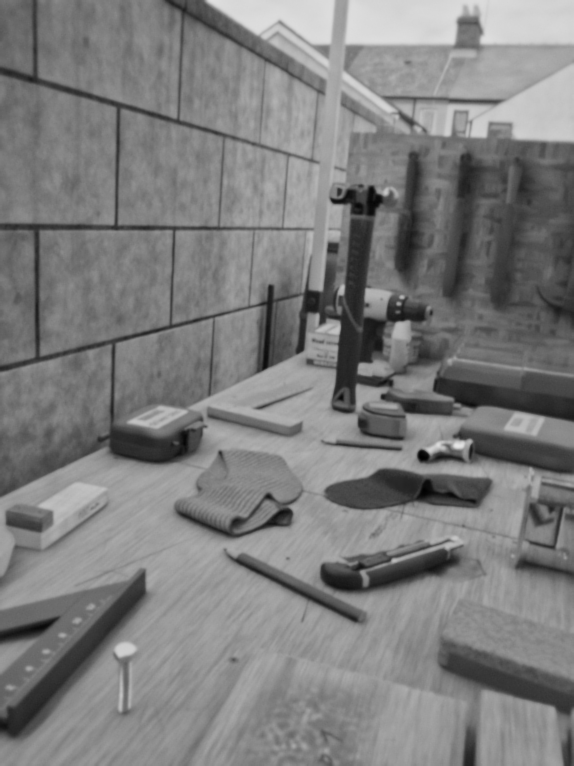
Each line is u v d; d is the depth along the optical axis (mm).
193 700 468
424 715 441
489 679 507
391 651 539
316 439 1027
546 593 645
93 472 837
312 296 1797
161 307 1549
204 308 1748
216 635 541
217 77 1621
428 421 1167
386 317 1346
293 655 525
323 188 1734
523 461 987
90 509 721
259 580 626
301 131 2183
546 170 1518
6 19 1009
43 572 610
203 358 1788
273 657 485
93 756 415
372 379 1369
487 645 511
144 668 496
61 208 1186
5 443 1150
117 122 1298
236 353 1982
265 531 722
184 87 1493
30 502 743
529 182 1535
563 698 484
